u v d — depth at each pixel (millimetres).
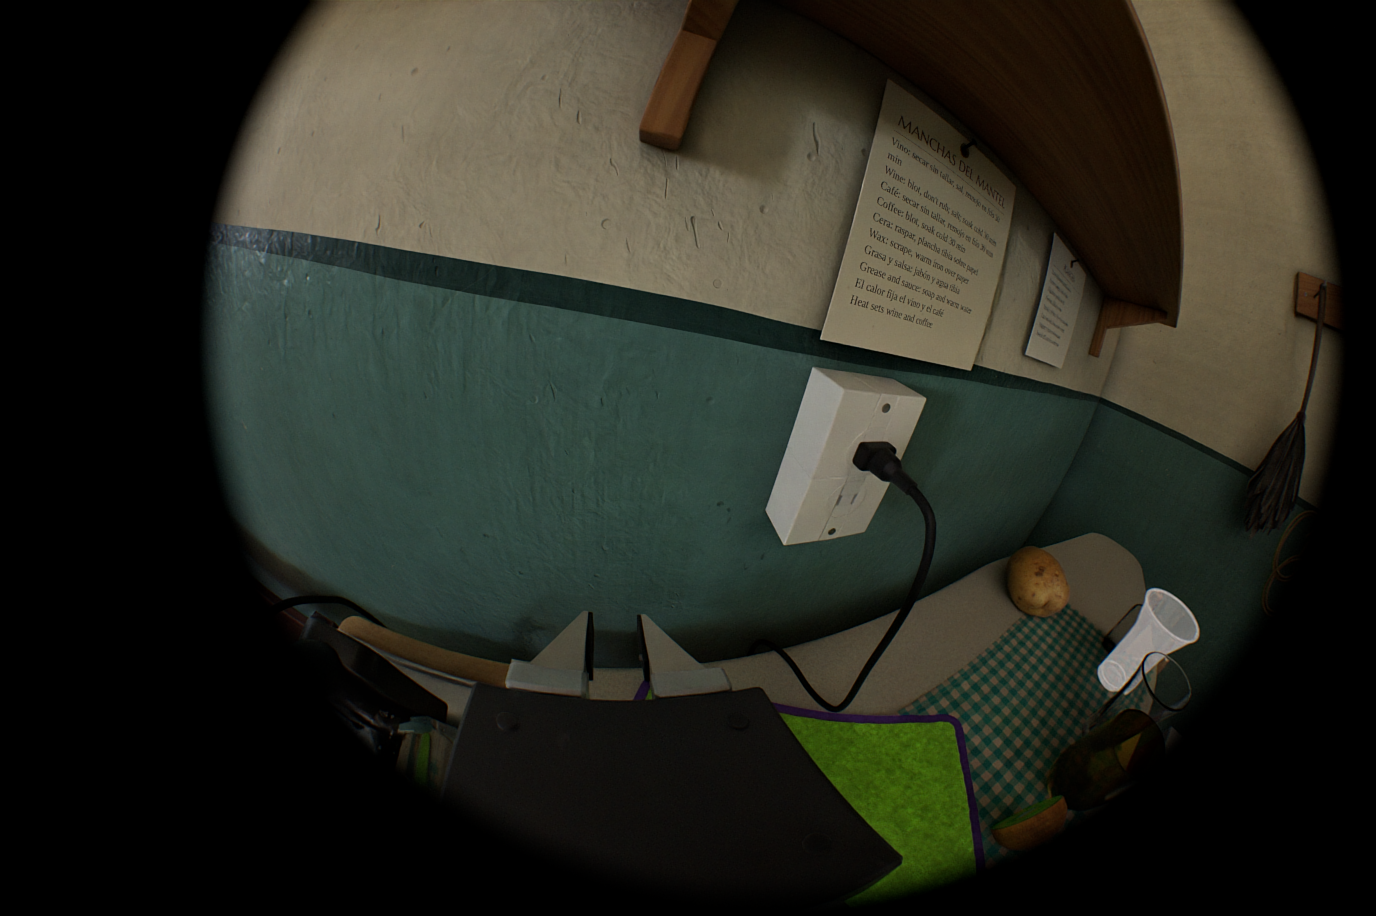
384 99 63
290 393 60
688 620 234
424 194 94
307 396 71
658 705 53
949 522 350
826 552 266
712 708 56
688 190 146
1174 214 122
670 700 57
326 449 81
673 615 225
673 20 114
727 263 164
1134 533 378
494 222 115
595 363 152
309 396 72
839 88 155
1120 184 144
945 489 313
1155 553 308
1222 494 203
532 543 161
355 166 66
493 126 100
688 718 51
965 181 197
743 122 145
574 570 178
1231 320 248
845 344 194
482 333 125
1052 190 213
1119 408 504
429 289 108
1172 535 286
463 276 115
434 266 106
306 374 69
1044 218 261
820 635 336
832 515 195
